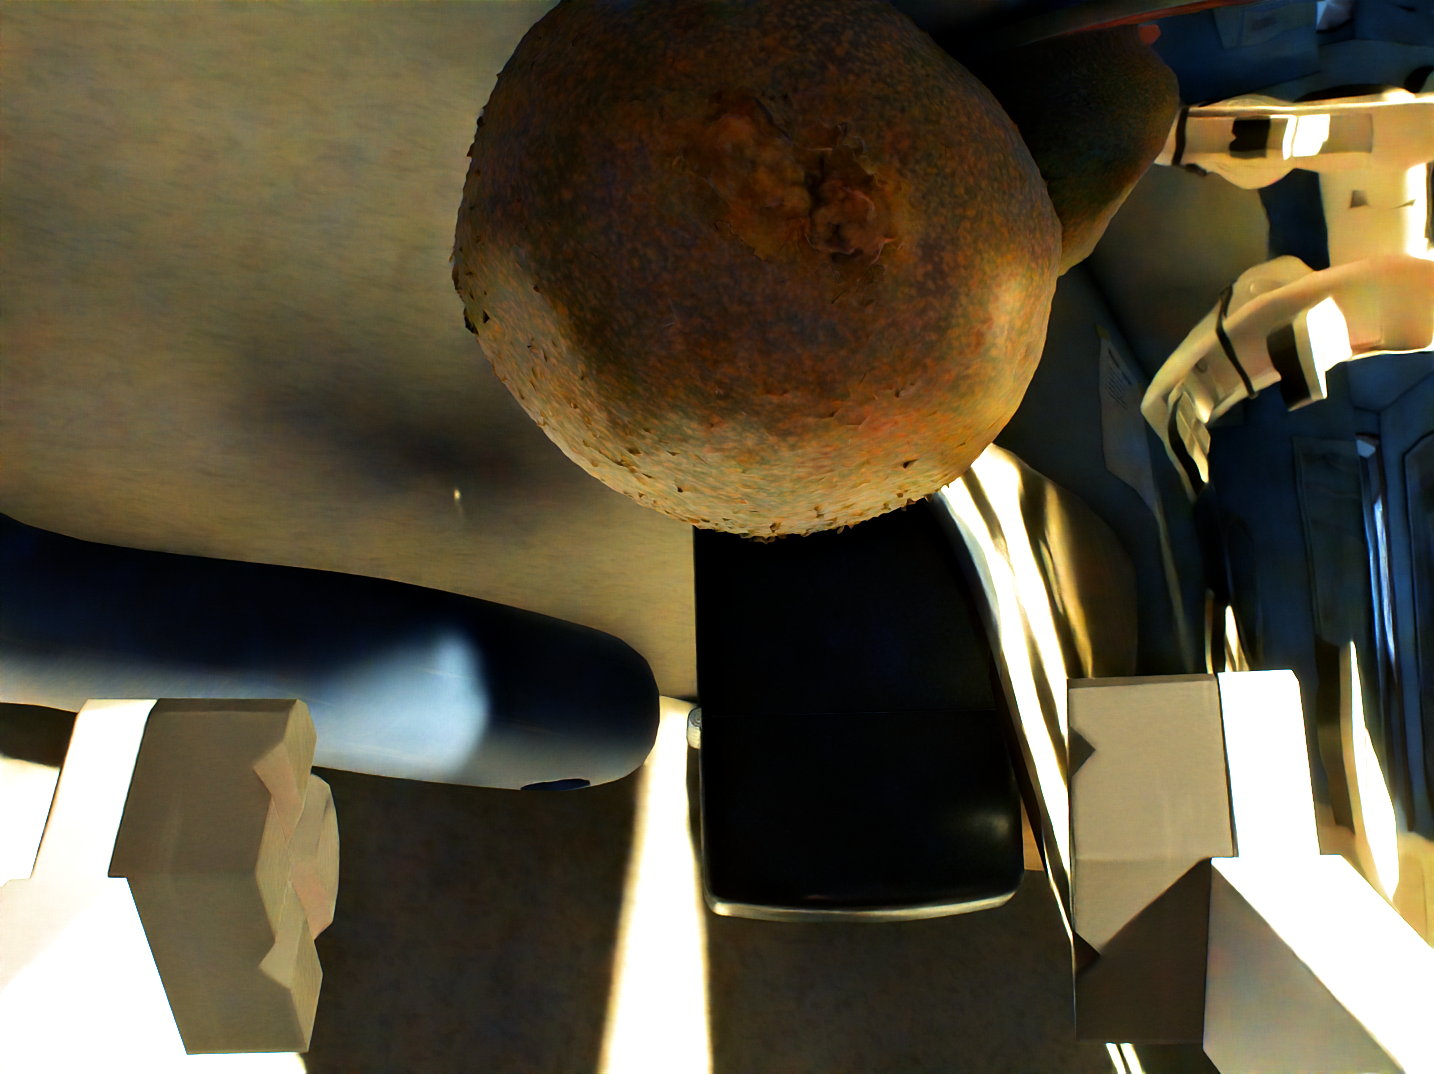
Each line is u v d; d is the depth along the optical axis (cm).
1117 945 17.8
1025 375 22.3
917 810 33.9
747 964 48.3
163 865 17.9
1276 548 24.8
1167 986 18.1
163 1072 18.8
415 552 40.0
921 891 33.7
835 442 21.3
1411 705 24.5
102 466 35.9
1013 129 22.1
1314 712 24.7
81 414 33.9
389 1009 42.4
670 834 47.6
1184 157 24.1
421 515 38.3
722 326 20.6
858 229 20.3
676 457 21.6
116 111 25.9
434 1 24.1
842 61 20.9
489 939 44.1
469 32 24.7
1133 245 24.7
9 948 17.5
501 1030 43.9
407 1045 42.5
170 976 18.6
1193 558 25.2
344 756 34.9
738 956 48.1
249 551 39.7
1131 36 24.0
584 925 45.7
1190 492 25.2
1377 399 24.6
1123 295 25.0
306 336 31.7
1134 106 24.1
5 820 38.2
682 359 20.8
